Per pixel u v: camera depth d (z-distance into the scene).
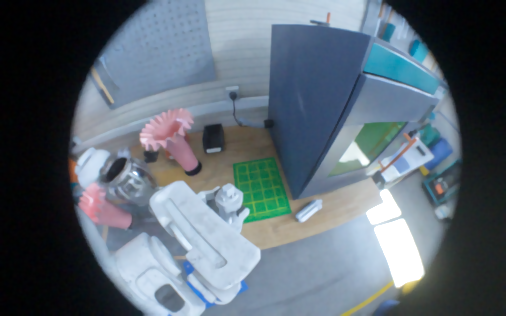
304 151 0.369
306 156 0.362
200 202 0.196
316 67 0.229
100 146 0.678
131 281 0.069
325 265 1.023
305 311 0.763
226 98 0.757
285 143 0.530
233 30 0.469
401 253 0.965
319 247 1.136
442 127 1.305
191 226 0.163
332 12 0.433
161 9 0.284
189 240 0.144
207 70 0.581
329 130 0.240
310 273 0.987
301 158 0.398
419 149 0.762
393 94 0.162
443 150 1.206
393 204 1.364
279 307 0.799
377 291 0.770
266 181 0.598
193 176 0.605
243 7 0.392
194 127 0.860
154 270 0.089
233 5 0.376
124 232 0.396
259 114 0.910
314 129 0.295
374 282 0.839
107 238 0.354
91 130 0.549
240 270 0.128
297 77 0.318
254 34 0.504
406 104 0.187
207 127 0.738
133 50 0.364
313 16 0.454
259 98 0.772
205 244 0.147
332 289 0.871
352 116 0.190
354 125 0.210
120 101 0.518
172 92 0.626
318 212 0.514
